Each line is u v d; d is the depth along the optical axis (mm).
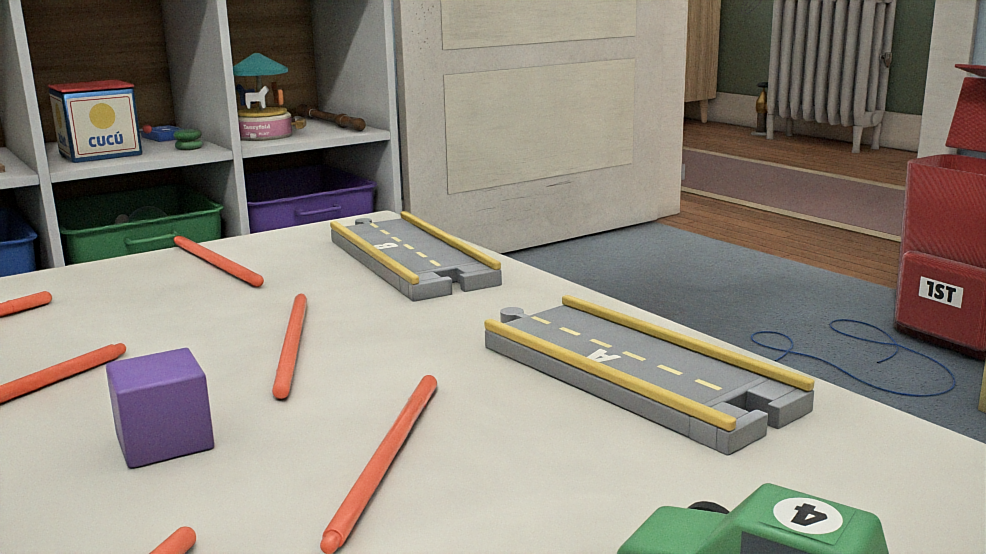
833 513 304
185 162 1815
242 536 380
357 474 425
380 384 518
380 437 459
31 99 1634
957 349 1852
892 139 3922
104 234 1803
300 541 376
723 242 2638
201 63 1918
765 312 2096
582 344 535
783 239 2654
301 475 425
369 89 2097
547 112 2506
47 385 526
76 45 1995
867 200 3053
